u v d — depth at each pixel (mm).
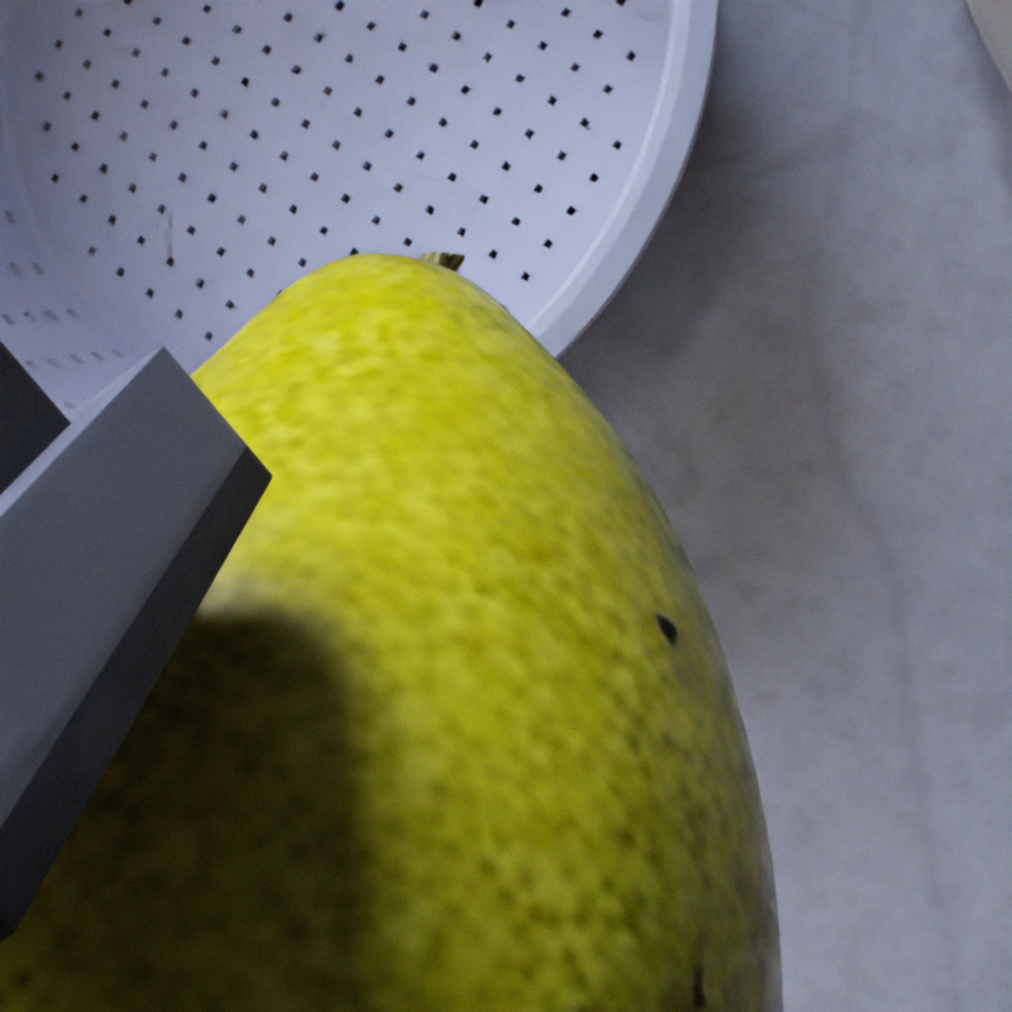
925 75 270
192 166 287
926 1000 279
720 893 82
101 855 71
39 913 70
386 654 77
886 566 276
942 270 271
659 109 222
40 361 263
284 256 285
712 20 220
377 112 281
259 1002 68
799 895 282
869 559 276
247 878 71
